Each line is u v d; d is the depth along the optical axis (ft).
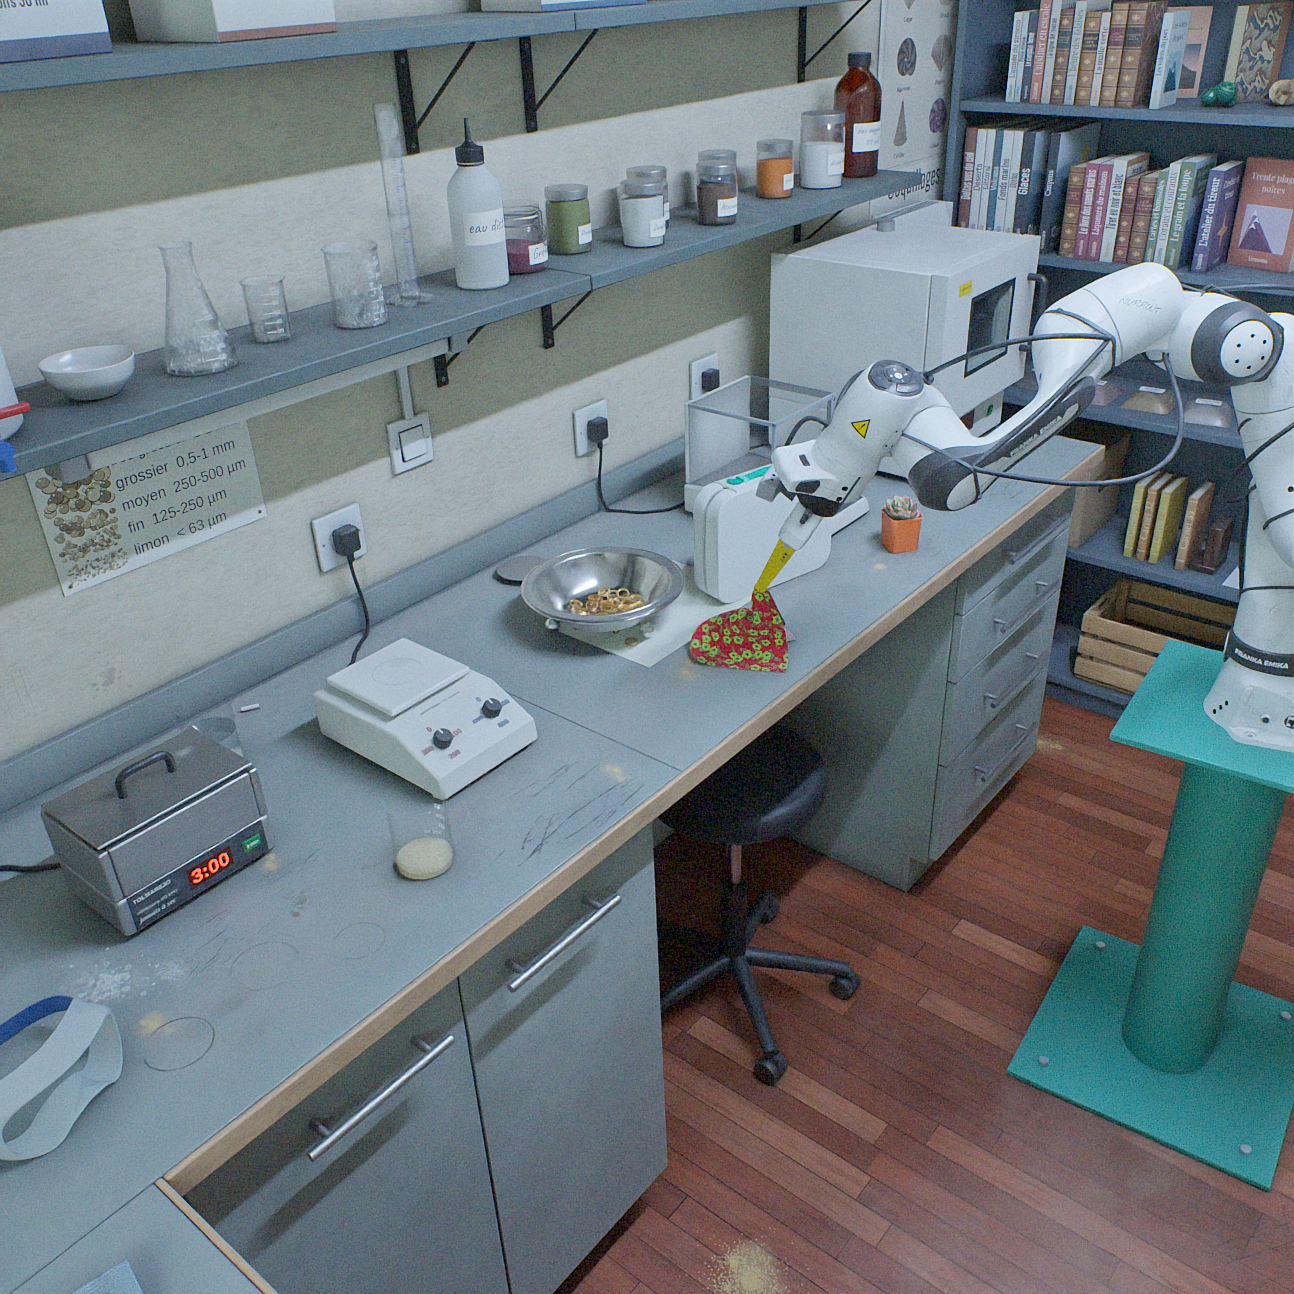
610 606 6.222
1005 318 7.661
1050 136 9.030
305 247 5.313
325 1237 4.310
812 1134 6.929
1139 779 9.702
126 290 4.749
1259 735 5.909
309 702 5.606
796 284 7.486
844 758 8.481
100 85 4.442
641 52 6.566
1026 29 8.588
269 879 4.540
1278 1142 6.733
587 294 6.331
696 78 6.977
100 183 4.548
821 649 5.869
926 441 4.908
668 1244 6.373
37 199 4.392
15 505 4.664
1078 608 11.231
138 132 4.601
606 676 5.718
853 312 7.313
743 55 7.242
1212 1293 6.049
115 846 4.100
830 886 8.731
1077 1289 6.090
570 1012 5.156
